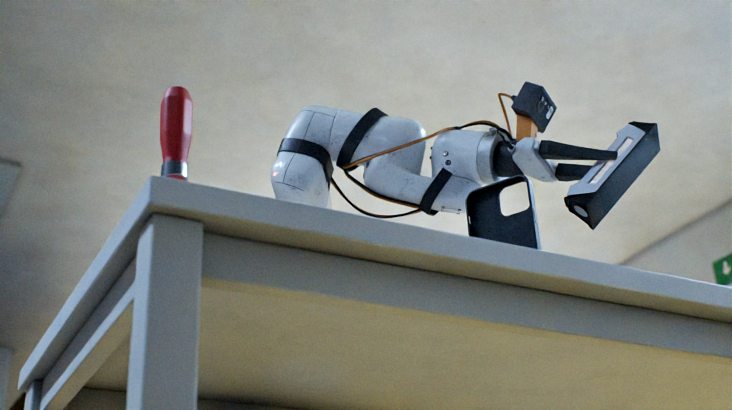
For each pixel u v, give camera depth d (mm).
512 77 3870
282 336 1007
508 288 908
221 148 4246
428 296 861
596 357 1112
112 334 868
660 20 3590
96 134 4102
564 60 3784
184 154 960
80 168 4342
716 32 3670
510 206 4852
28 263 5187
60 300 5645
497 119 4138
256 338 1008
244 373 1106
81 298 899
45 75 3721
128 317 834
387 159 1453
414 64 3764
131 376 719
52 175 4386
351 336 1016
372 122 1474
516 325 894
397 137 1461
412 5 3452
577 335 924
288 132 1490
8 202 4588
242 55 3665
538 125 1455
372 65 3758
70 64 3667
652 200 4863
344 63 3738
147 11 3417
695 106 4117
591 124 4207
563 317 924
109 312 864
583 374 1166
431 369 1124
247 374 1110
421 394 1208
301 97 3928
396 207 4807
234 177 4474
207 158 4315
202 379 1119
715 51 3776
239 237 799
